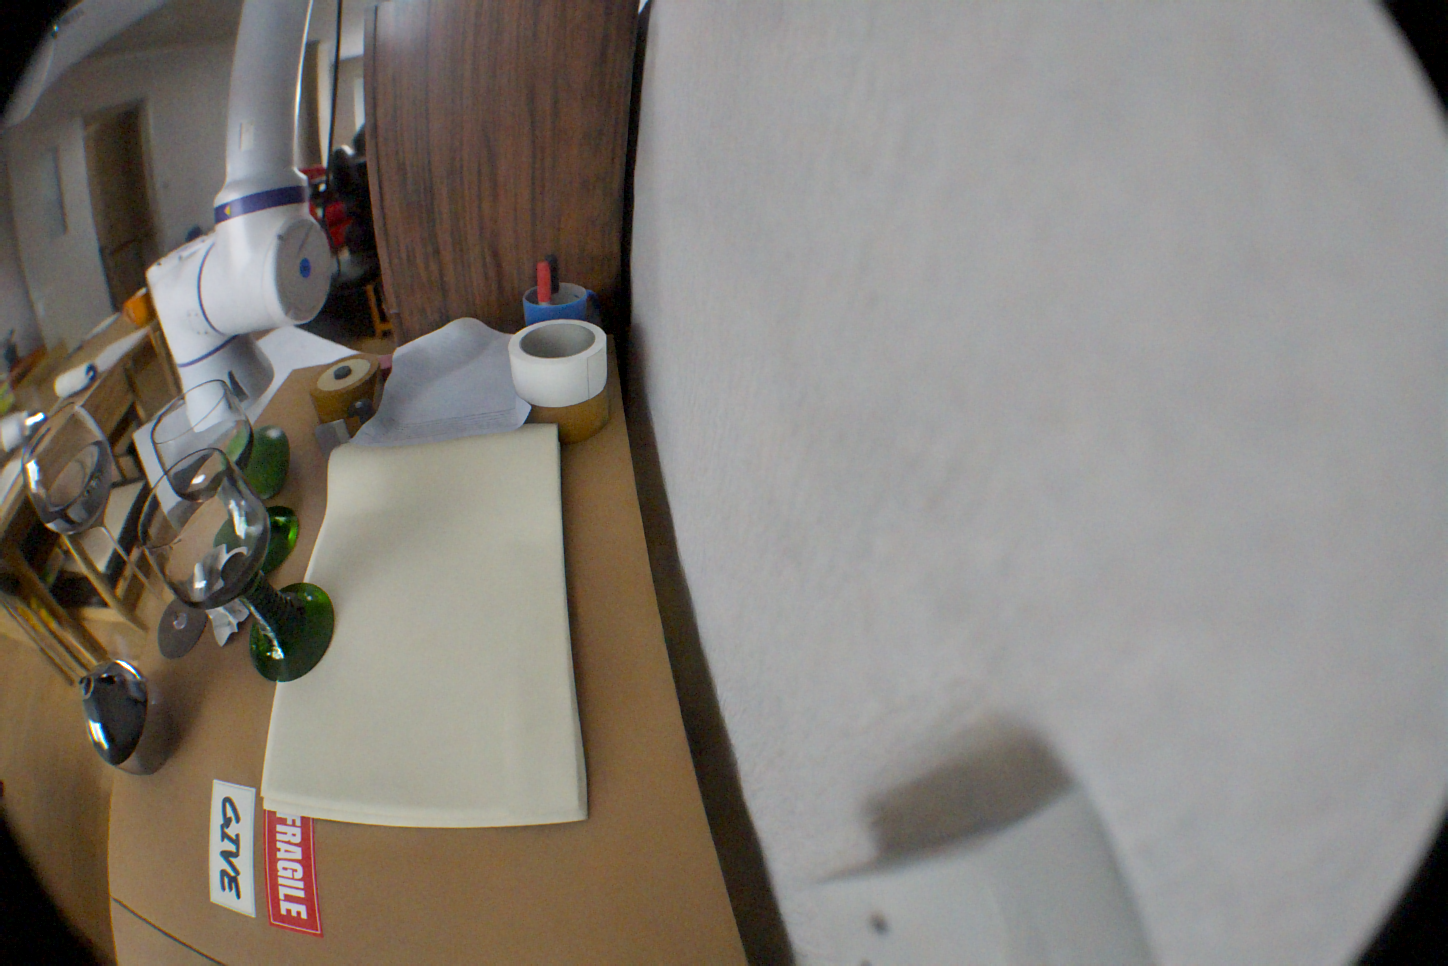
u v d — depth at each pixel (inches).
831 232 5.11
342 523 14.30
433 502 15.58
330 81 166.26
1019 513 2.97
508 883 7.59
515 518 15.47
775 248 6.72
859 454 5.08
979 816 3.11
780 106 5.86
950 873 2.00
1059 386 2.55
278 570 12.16
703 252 10.77
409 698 10.47
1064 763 2.37
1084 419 2.38
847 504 5.41
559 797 9.20
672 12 12.65
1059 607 2.60
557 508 15.91
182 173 61.78
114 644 22.46
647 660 12.86
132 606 17.54
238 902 4.04
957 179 3.08
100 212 50.89
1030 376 2.78
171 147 52.10
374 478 15.40
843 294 5.06
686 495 14.94
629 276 29.03
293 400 19.21
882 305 4.38
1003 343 2.98
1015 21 2.00
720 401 10.32
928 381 3.86
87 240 29.80
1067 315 2.40
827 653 6.09
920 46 2.98
